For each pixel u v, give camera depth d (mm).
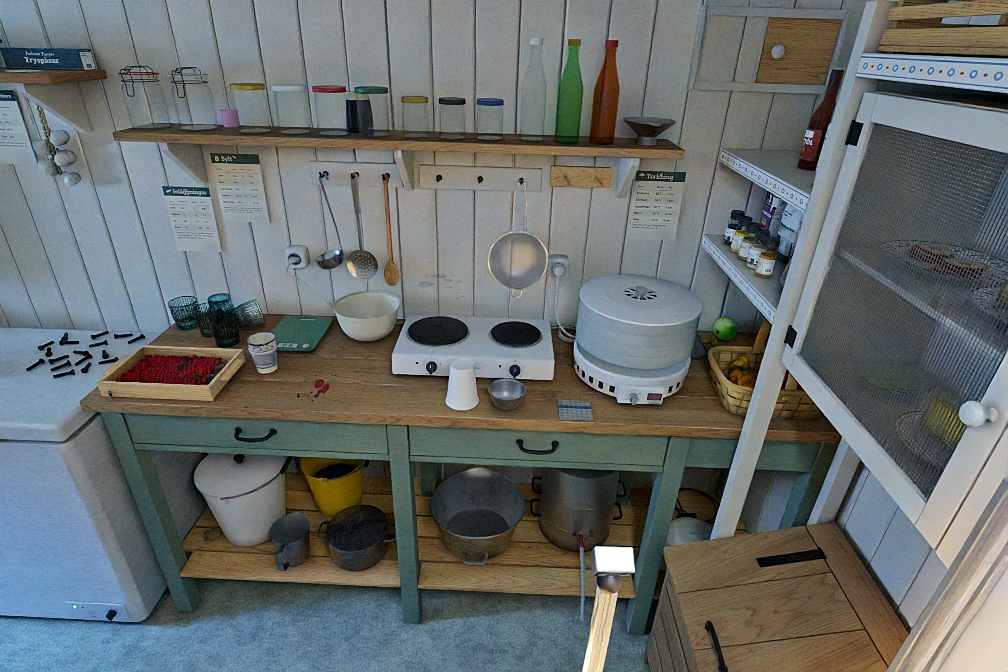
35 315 1956
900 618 1258
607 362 1537
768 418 1341
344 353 1690
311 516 2020
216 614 1884
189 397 1450
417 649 1795
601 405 1483
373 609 1916
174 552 1763
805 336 1170
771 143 1601
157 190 1727
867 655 1185
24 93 1421
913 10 872
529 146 1445
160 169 1696
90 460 1541
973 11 756
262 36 1514
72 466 1496
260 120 1618
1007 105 787
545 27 1482
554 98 1564
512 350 1582
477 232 1756
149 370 1538
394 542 1927
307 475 1912
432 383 1556
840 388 1132
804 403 1415
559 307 1870
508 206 1714
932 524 794
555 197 1696
